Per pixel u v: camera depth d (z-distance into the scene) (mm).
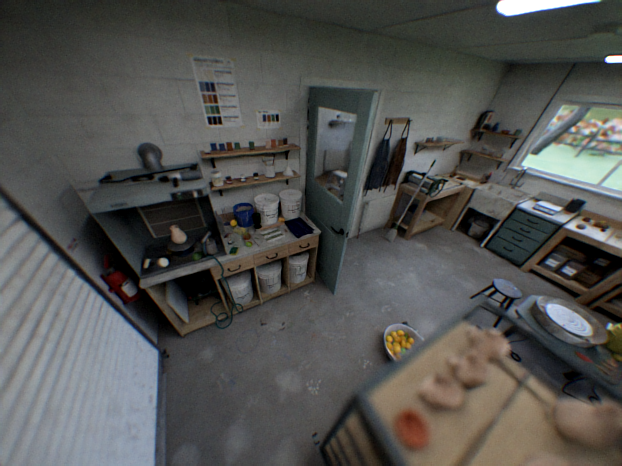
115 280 1390
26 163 1044
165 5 1131
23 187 984
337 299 2379
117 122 1300
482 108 3153
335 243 2060
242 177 1781
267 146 1755
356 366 1817
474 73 2632
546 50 1952
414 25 1480
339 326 2113
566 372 1833
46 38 1007
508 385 658
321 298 2379
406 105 2382
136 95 1274
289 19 1428
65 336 914
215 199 1901
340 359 1858
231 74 1443
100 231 1530
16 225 848
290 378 1719
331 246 2144
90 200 1083
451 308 2353
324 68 1721
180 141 1520
